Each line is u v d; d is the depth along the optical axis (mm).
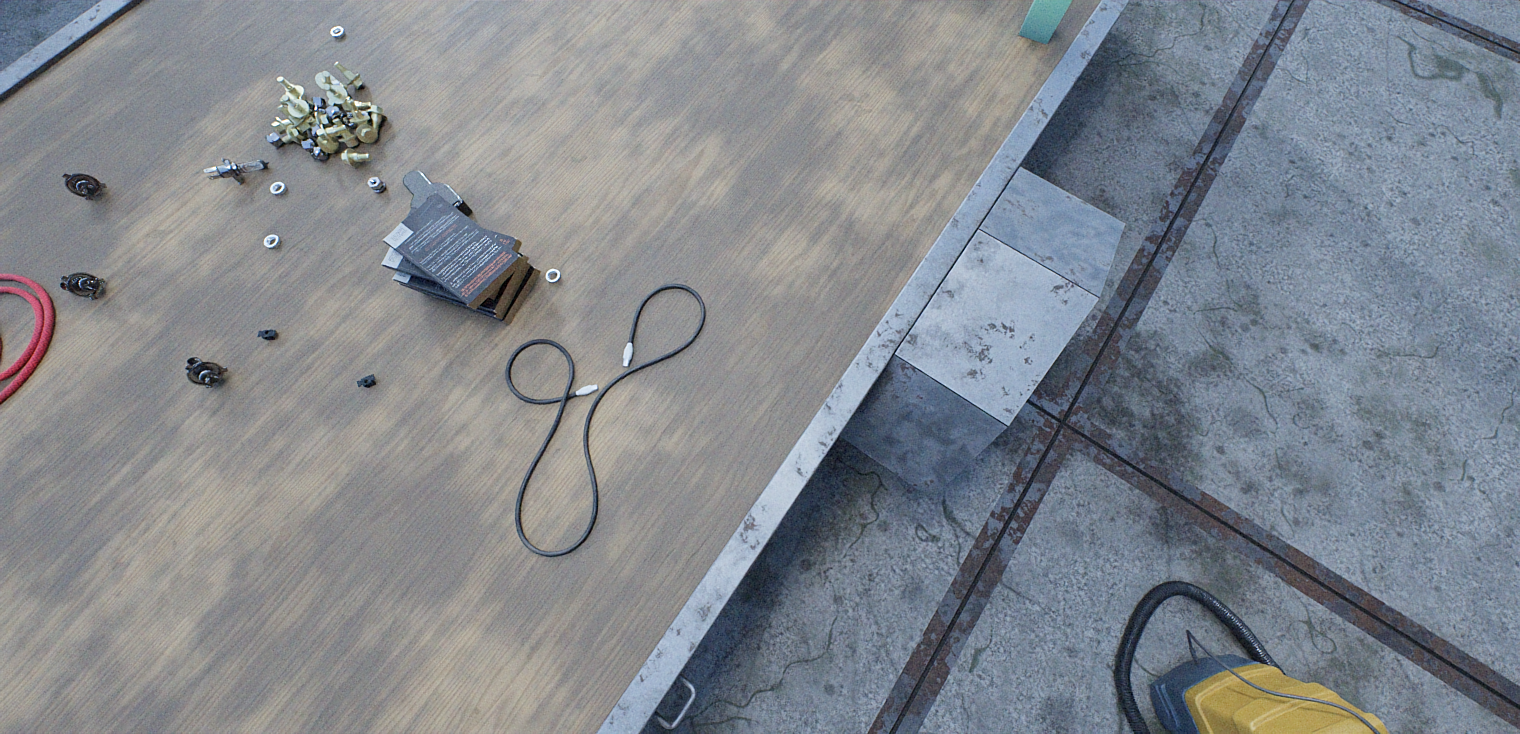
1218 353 1431
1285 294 1482
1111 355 1430
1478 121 1653
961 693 1195
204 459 833
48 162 996
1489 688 1199
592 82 1049
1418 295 1480
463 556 790
